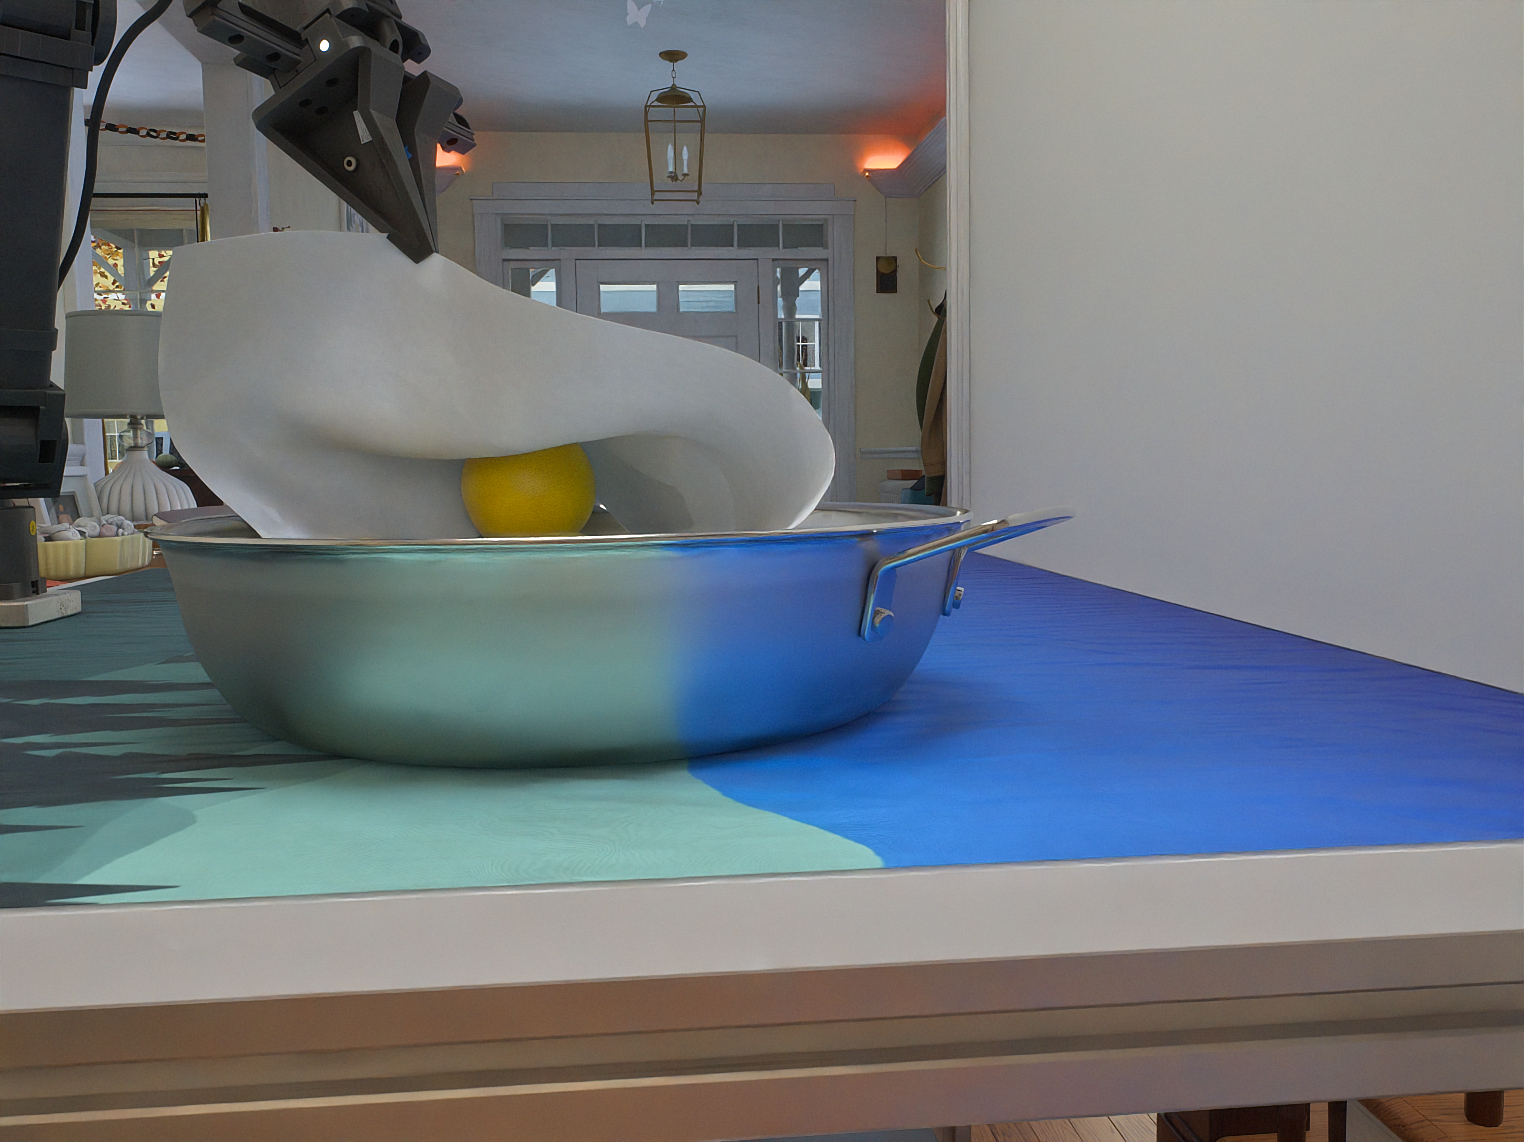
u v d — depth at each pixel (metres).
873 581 0.434
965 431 1.382
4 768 0.446
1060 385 1.092
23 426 0.842
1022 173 1.182
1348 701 0.527
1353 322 0.651
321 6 0.549
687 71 6.279
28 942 0.304
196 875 0.325
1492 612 0.551
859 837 0.349
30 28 0.758
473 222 7.388
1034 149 1.146
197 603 0.443
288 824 0.370
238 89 4.286
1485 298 0.551
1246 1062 0.347
